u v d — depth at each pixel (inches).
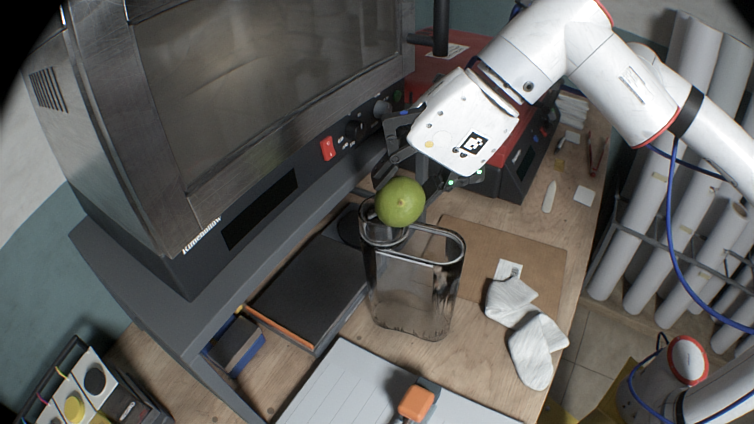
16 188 14.11
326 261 29.94
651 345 61.52
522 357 25.06
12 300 15.62
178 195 10.90
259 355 25.85
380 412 22.36
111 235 16.40
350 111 17.71
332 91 16.05
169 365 24.95
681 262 58.63
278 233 17.49
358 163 20.99
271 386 24.31
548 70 12.49
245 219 15.40
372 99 20.32
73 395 16.31
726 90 34.10
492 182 33.93
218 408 23.02
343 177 20.16
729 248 43.29
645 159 50.88
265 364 25.40
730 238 42.02
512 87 13.06
